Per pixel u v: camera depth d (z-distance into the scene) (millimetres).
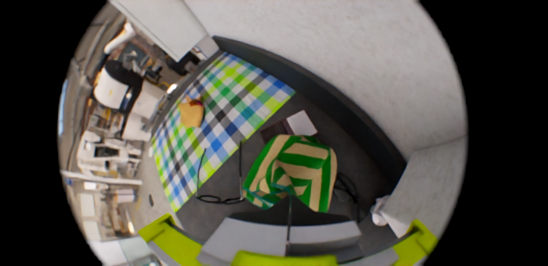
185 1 199
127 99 930
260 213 67
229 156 287
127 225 1984
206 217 261
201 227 256
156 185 1587
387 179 161
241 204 249
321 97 214
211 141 314
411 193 51
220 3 161
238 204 250
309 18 100
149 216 1507
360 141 194
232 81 353
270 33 185
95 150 802
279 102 287
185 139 350
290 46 183
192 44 408
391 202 75
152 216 1473
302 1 79
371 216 154
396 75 64
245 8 148
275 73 289
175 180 323
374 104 125
